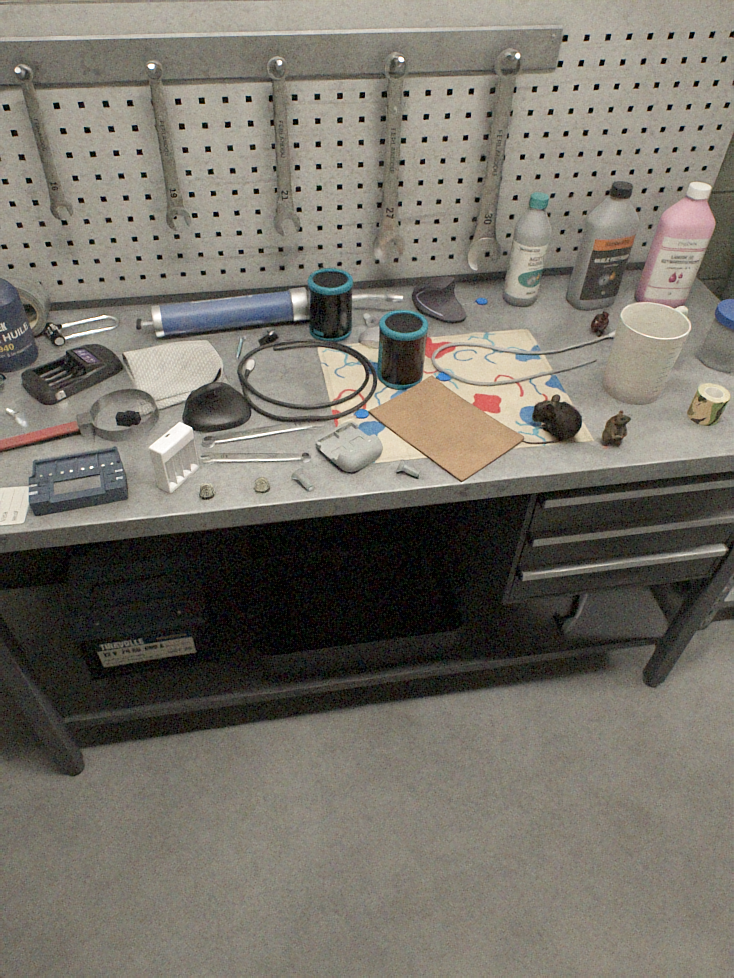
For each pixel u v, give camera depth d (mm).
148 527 1027
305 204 1317
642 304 1189
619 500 1239
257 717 1713
